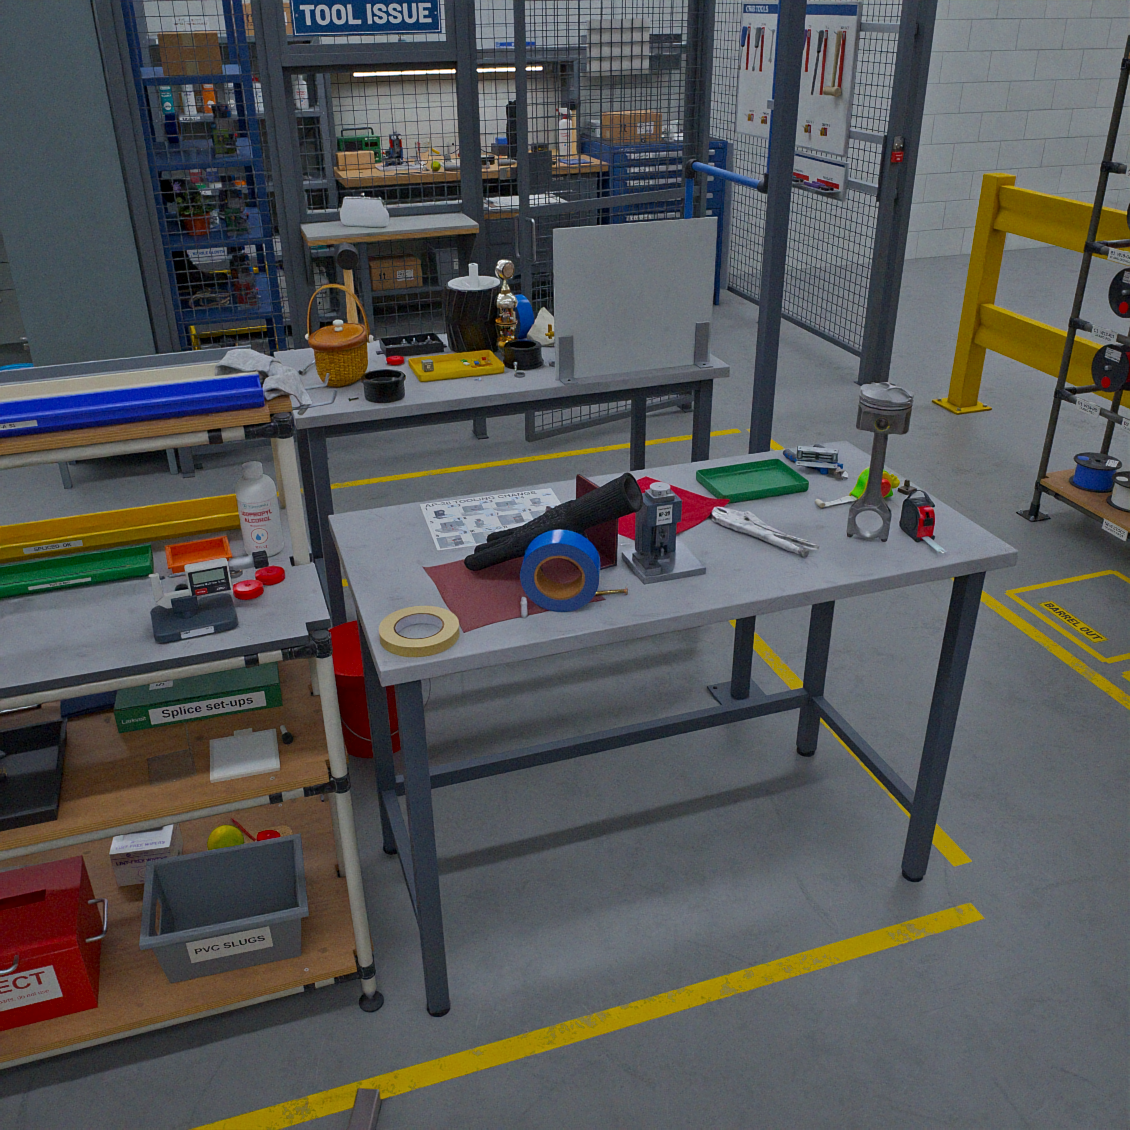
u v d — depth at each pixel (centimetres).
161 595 169.3
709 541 204.7
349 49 402.0
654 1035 206.4
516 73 398.2
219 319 431.7
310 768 185.0
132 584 185.8
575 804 266.0
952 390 515.1
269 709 200.5
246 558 172.1
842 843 252.7
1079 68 778.7
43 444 168.3
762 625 340.3
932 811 232.3
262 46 392.3
